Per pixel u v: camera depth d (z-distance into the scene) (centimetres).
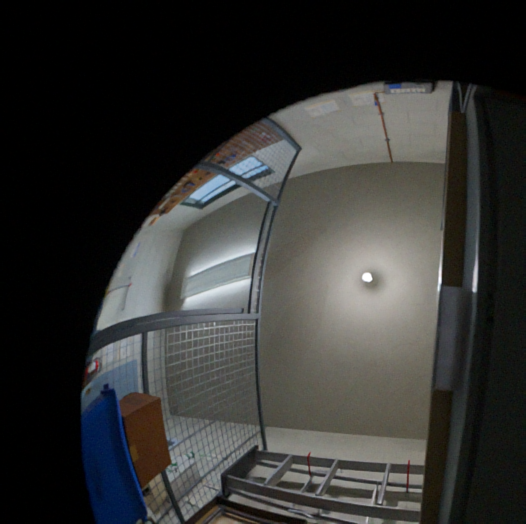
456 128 21.7
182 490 117.5
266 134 48.9
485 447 27.8
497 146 15.7
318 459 156.1
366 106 54.2
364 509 117.6
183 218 117.0
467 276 28.4
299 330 211.9
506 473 28.8
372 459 201.3
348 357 220.6
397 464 158.2
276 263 189.1
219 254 177.2
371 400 232.8
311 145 100.0
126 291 85.2
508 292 22.6
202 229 158.2
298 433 234.0
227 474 120.1
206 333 207.4
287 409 235.8
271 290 198.0
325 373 225.0
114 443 27.0
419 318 210.0
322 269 194.2
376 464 157.9
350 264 193.7
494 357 24.8
